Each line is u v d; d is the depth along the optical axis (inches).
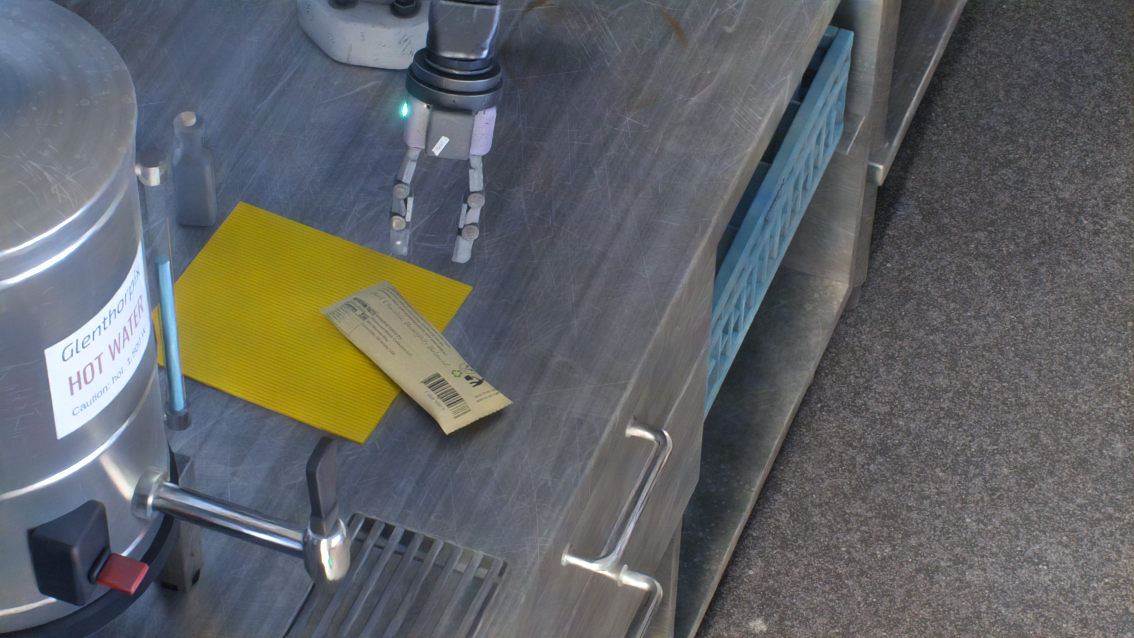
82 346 74.69
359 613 86.84
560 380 94.10
